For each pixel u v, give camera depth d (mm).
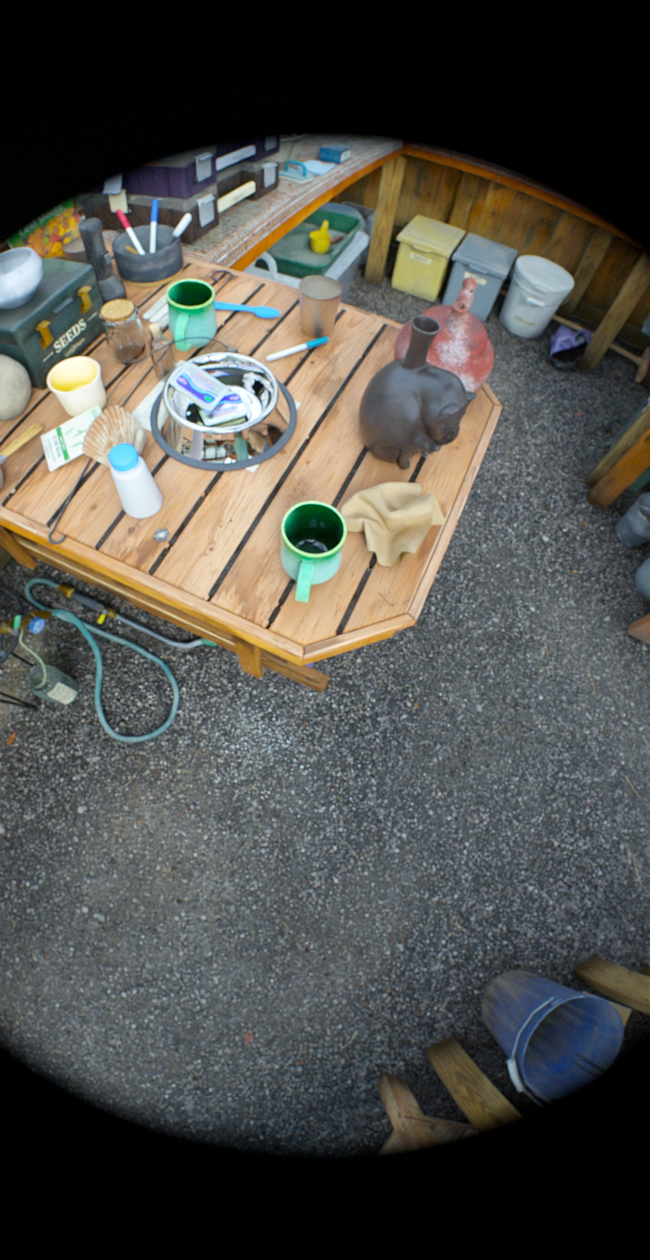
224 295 868
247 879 1236
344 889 1248
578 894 1284
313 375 802
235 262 1009
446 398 592
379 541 667
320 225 1755
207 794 1305
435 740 1414
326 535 655
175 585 641
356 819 1314
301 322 852
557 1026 1081
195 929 1179
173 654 1435
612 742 1458
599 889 1289
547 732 1445
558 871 1305
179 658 1432
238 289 878
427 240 1918
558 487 1811
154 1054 1053
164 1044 1069
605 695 1512
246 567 657
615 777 1417
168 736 1346
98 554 645
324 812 1312
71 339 739
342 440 753
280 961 1168
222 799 1299
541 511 1752
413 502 633
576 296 2123
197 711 1380
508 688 1491
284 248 1681
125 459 575
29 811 1237
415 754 1390
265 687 1426
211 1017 1102
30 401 736
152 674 1405
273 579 654
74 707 1351
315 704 1418
